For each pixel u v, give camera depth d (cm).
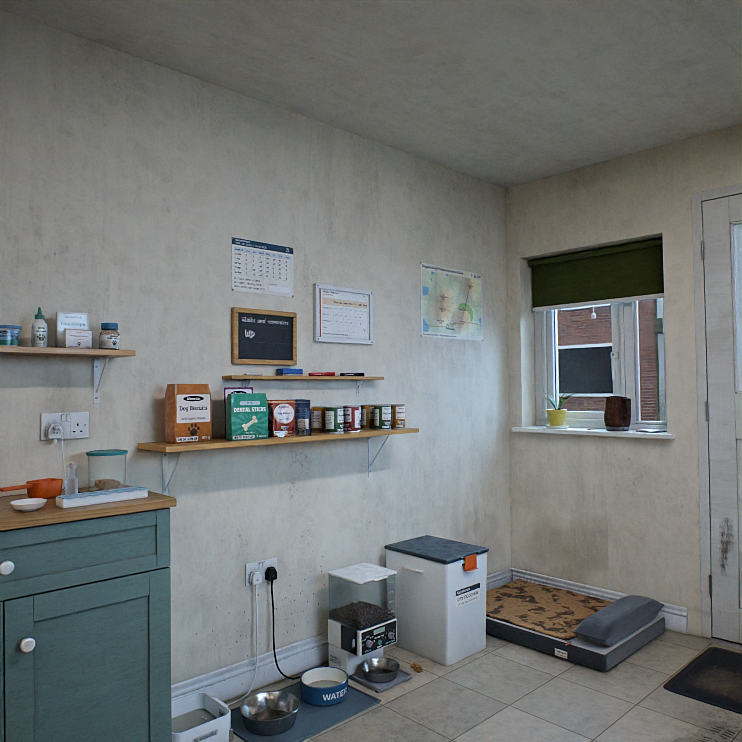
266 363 252.5
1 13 191.6
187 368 231.3
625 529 318.1
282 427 240.6
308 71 233.5
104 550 169.4
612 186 325.9
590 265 345.1
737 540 280.4
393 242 307.8
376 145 301.8
